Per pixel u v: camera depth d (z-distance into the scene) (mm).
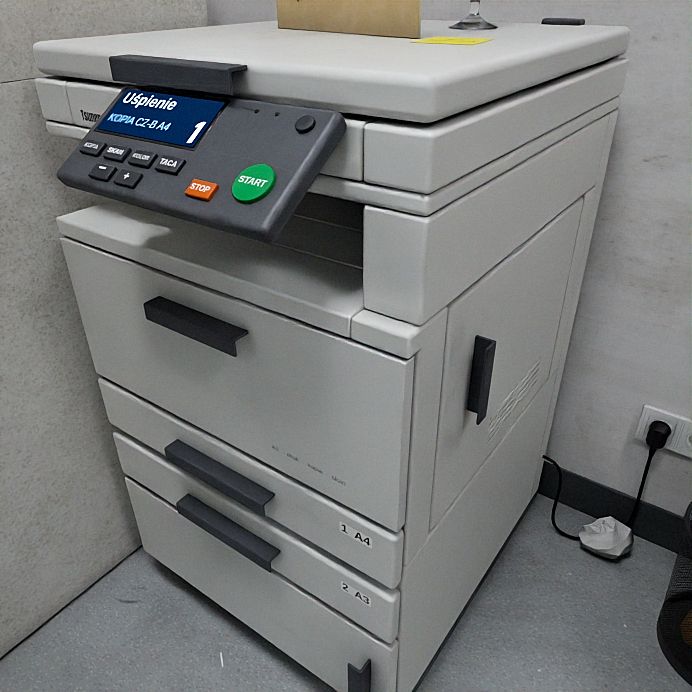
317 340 647
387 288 588
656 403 1206
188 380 841
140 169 586
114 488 1226
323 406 690
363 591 805
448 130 512
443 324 629
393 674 875
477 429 842
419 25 736
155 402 926
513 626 1177
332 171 567
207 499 960
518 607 1212
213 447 876
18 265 928
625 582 1259
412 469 684
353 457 698
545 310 949
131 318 860
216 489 947
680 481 1248
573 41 716
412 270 561
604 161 970
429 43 696
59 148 926
